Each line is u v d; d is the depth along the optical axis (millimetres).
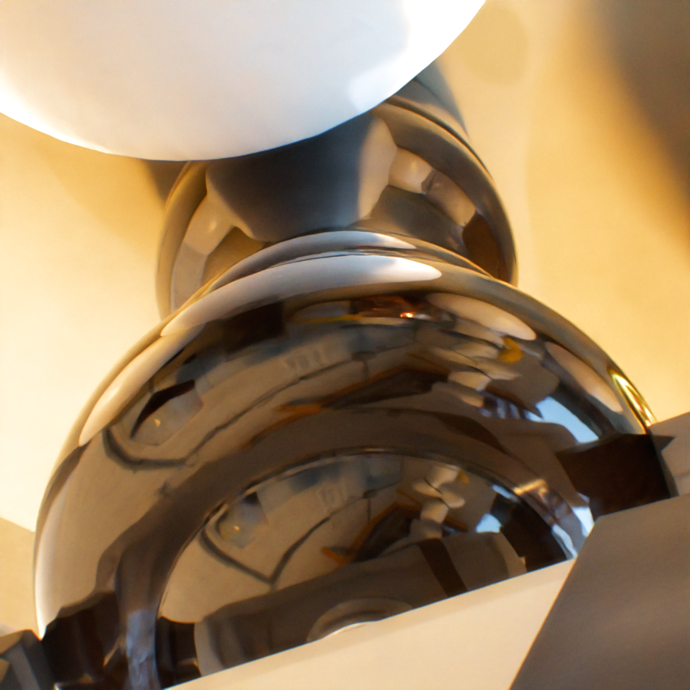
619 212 291
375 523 162
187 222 248
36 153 285
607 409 170
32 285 292
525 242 293
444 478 164
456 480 164
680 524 116
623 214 292
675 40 282
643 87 285
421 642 118
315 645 125
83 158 286
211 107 219
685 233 293
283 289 170
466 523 163
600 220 292
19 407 299
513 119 286
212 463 165
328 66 217
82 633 172
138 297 294
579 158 288
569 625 97
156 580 169
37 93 222
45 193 287
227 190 245
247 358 166
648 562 107
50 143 285
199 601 165
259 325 167
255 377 165
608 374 173
